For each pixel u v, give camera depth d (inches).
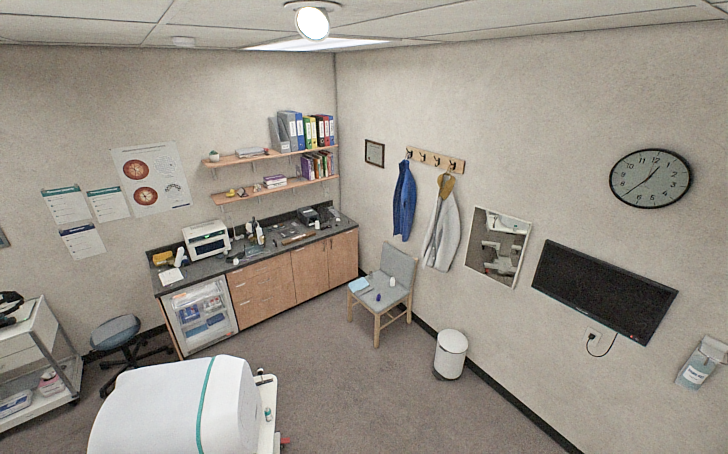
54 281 94.92
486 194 82.41
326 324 124.74
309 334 120.11
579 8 34.65
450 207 89.76
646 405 64.35
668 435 62.52
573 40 58.01
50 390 90.69
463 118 81.99
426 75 88.19
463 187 88.01
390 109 104.31
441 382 101.35
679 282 54.77
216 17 38.52
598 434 74.63
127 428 45.00
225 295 106.25
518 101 69.19
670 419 61.49
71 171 88.00
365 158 122.84
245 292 112.27
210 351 113.23
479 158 81.24
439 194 87.48
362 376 103.55
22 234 86.64
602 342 68.20
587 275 64.36
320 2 29.15
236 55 102.13
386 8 33.67
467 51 76.00
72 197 90.17
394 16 37.84
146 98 92.14
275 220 132.90
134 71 88.30
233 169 115.07
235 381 51.28
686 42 46.67
